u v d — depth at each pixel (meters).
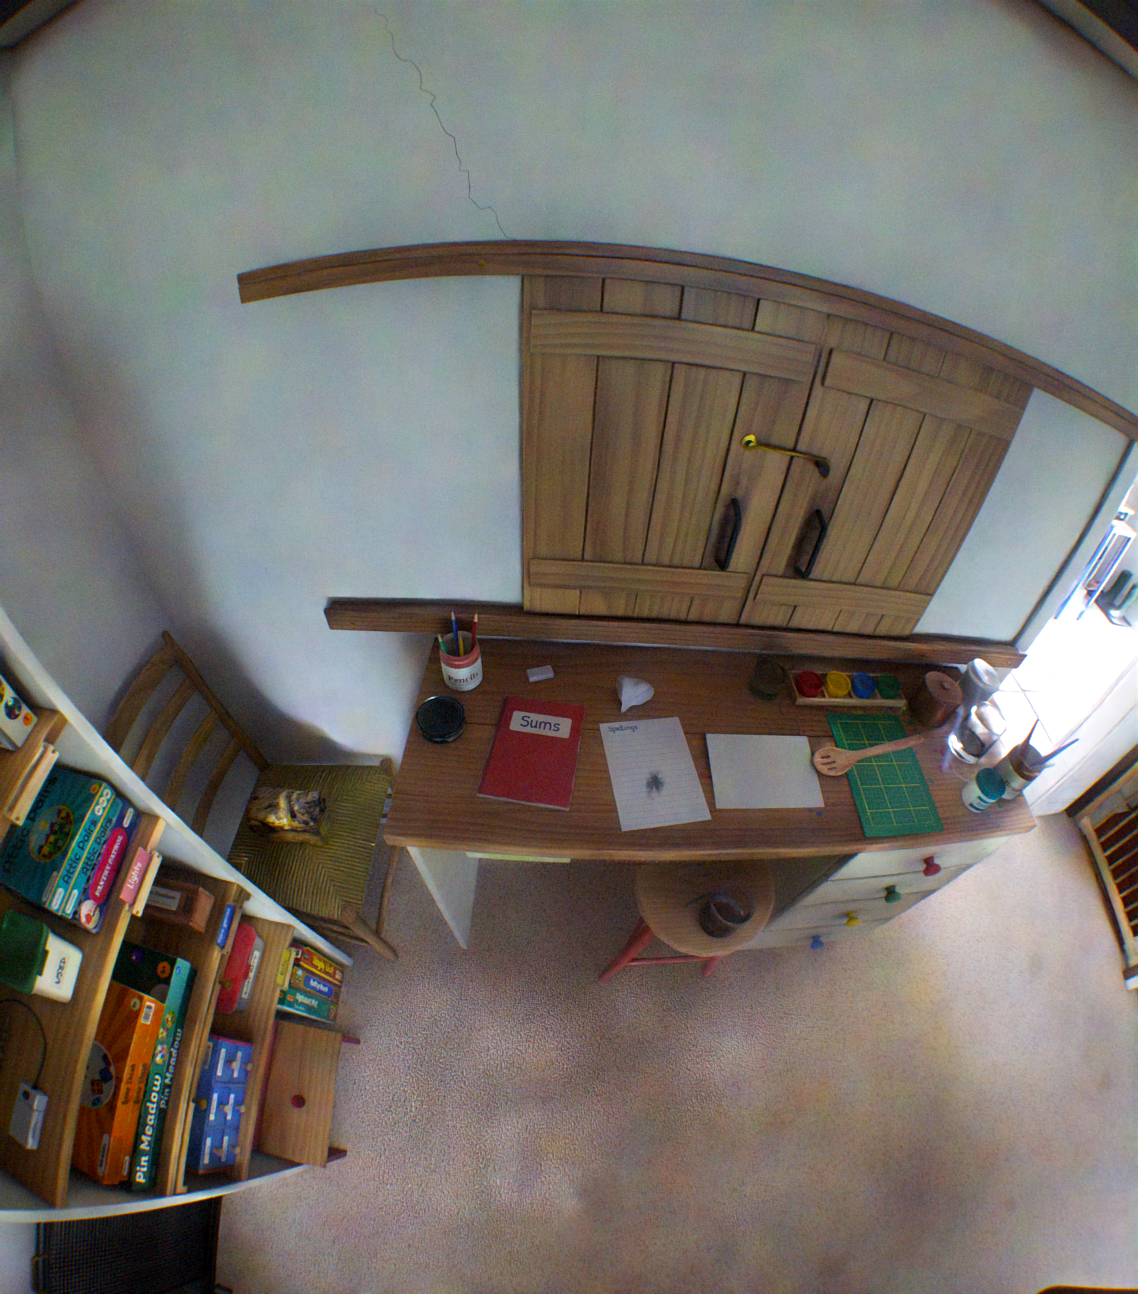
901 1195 0.808
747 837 0.760
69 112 0.245
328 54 0.309
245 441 0.731
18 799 0.356
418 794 0.799
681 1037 1.246
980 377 0.553
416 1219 0.853
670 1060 1.200
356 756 1.414
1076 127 0.214
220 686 1.213
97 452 0.712
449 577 0.942
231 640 1.083
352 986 1.311
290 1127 0.861
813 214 0.461
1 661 0.376
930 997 1.249
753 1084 1.134
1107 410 0.504
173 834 0.666
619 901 1.545
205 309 0.559
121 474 0.753
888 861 0.830
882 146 0.366
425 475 0.789
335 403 0.694
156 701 1.000
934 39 0.213
